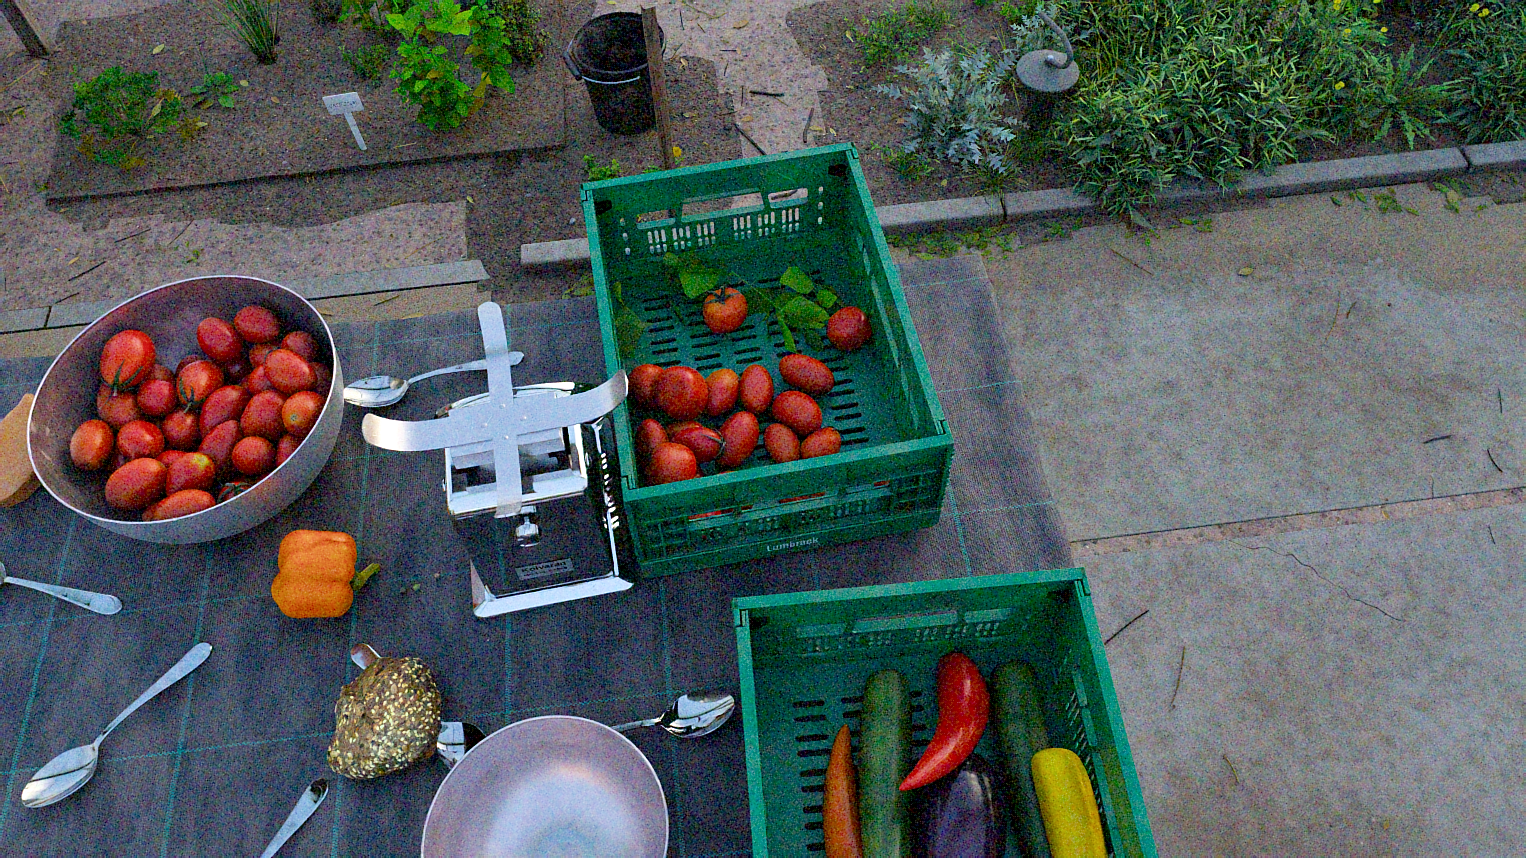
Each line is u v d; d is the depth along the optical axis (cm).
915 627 103.0
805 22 282.5
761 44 278.7
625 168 256.5
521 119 263.3
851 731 105.0
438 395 128.2
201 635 113.1
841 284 133.7
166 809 103.8
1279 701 186.6
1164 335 227.7
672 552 111.6
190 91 272.0
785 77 272.0
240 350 122.8
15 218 253.3
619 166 257.0
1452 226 241.4
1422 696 186.4
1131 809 86.8
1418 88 251.8
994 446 122.7
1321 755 181.6
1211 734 183.9
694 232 130.8
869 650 106.6
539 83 270.4
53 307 238.8
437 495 121.2
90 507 114.4
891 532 115.9
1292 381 220.9
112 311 120.1
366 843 101.8
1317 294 232.4
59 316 237.4
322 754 106.2
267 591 115.5
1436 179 248.7
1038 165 253.5
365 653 111.3
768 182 126.5
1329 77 249.6
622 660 110.6
